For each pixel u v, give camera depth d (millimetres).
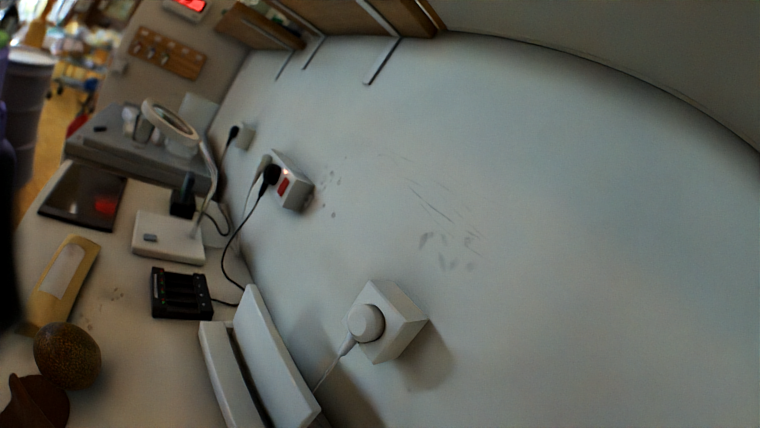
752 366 64
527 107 257
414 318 264
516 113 264
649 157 171
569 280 205
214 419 236
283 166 464
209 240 544
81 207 308
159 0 680
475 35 315
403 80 381
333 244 398
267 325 303
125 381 190
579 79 222
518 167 255
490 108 285
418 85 360
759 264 82
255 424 242
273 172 454
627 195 183
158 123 296
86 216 307
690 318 126
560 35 212
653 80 161
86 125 474
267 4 512
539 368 203
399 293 300
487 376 230
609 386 159
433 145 324
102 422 130
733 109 91
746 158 97
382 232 346
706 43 77
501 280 245
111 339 215
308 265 425
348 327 265
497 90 283
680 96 144
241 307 348
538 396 195
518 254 240
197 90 1063
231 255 553
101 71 1946
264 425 248
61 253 219
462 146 299
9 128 464
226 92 1167
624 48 160
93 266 266
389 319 261
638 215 174
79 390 132
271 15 637
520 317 226
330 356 359
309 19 519
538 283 223
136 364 219
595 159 206
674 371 123
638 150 179
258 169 495
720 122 116
